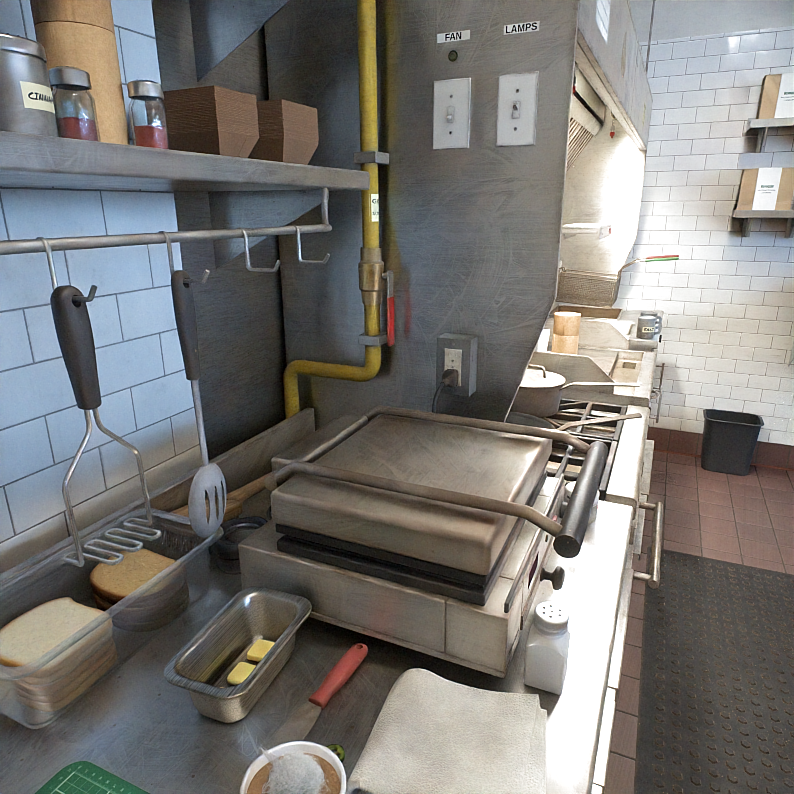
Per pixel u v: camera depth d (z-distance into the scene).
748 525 2.818
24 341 0.815
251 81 1.168
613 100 1.629
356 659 0.725
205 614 0.828
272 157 0.926
